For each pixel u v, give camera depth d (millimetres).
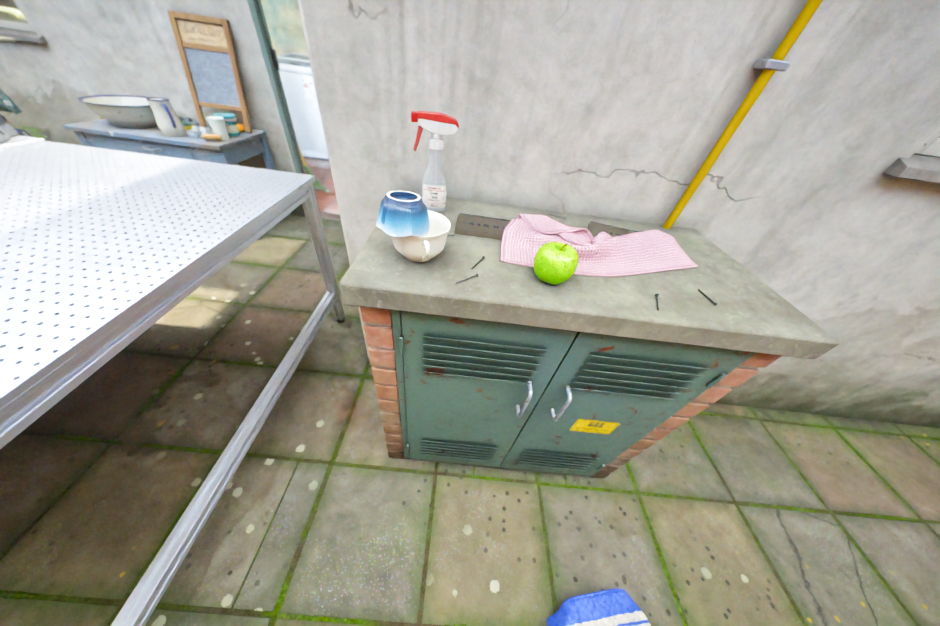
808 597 910
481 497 1017
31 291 505
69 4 1640
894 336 1066
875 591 941
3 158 891
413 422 840
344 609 780
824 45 554
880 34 540
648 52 574
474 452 973
